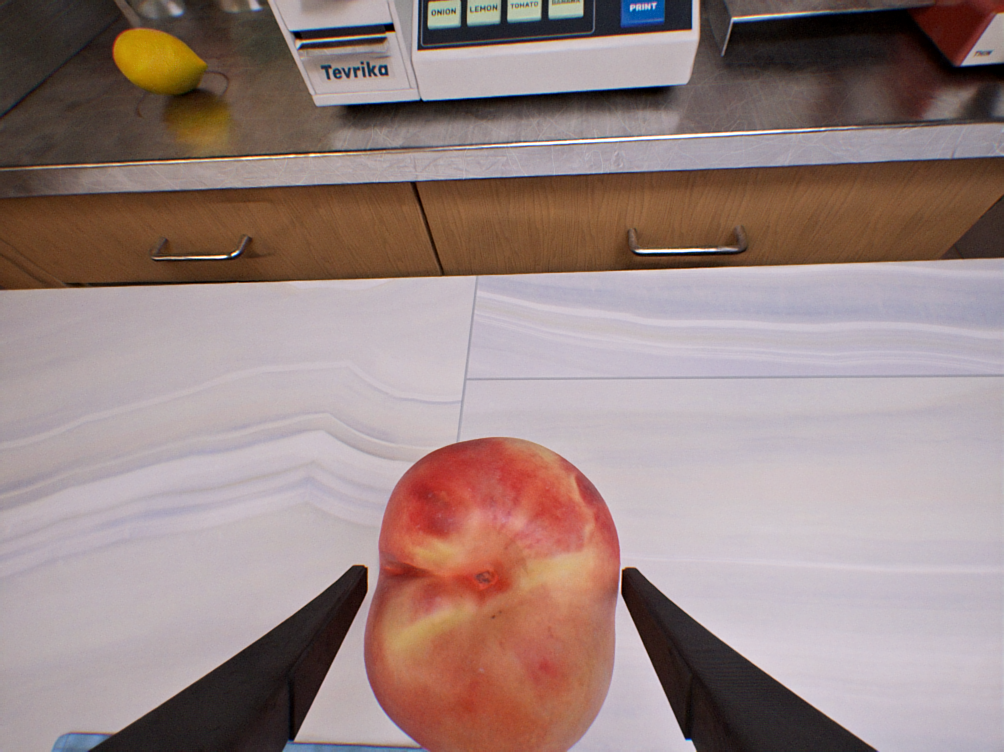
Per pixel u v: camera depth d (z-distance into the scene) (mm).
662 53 355
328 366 405
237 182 426
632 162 379
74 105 488
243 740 71
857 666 256
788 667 259
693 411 348
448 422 363
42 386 425
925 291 385
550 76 375
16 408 414
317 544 322
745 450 328
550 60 365
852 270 404
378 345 412
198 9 605
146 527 341
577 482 137
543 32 359
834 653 260
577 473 143
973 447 314
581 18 355
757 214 446
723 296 403
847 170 399
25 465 381
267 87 468
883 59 384
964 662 253
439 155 386
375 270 558
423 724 111
